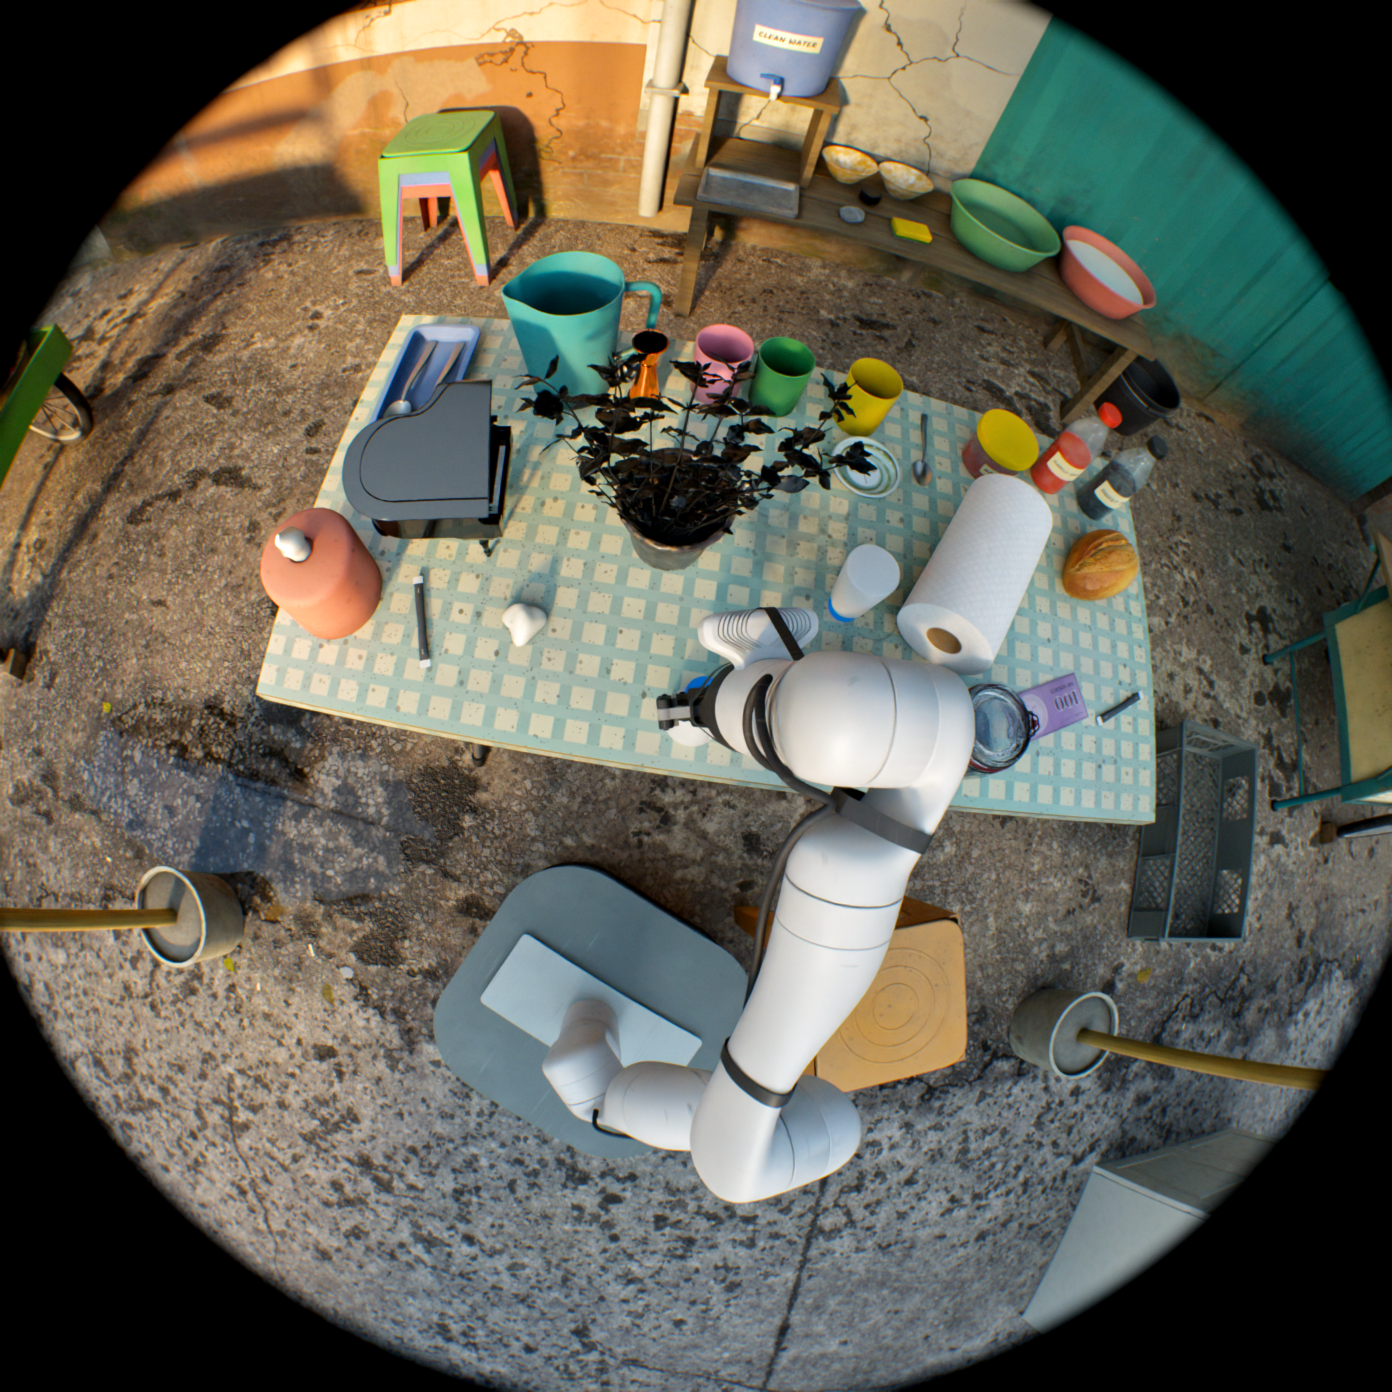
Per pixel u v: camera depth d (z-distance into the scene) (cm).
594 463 59.5
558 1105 96.3
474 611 74.9
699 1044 101.8
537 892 106.6
